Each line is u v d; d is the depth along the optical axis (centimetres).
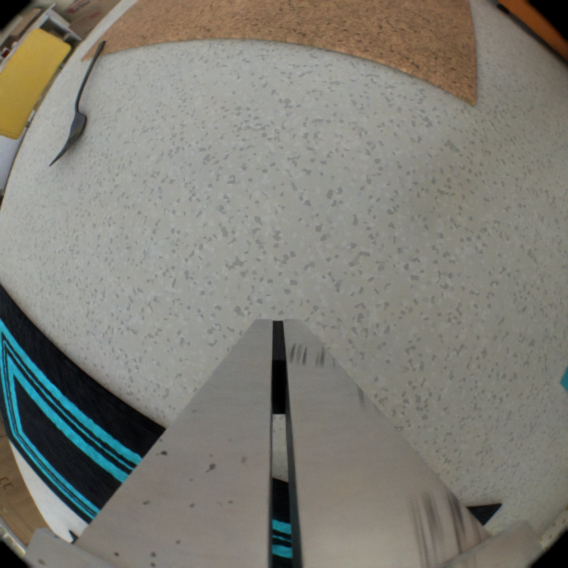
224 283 14.8
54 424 17.7
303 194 14.1
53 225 17.7
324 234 13.9
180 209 15.3
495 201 12.1
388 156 13.3
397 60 12.6
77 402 16.7
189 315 15.2
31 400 18.5
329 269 13.9
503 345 12.0
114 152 16.5
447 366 12.7
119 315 16.1
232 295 14.7
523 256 11.8
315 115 14.0
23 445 20.2
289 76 14.2
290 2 13.8
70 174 17.4
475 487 11.8
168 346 15.4
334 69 13.7
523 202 11.7
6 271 19.7
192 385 15.2
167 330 15.4
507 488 11.1
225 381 6.1
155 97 16.0
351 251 13.7
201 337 15.0
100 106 17.2
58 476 18.5
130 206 16.0
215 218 14.9
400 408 13.1
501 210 12.1
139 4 17.3
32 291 18.3
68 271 17.1
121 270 16.1
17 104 33.6
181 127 15.4
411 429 13.0
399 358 13.2
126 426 15.7
